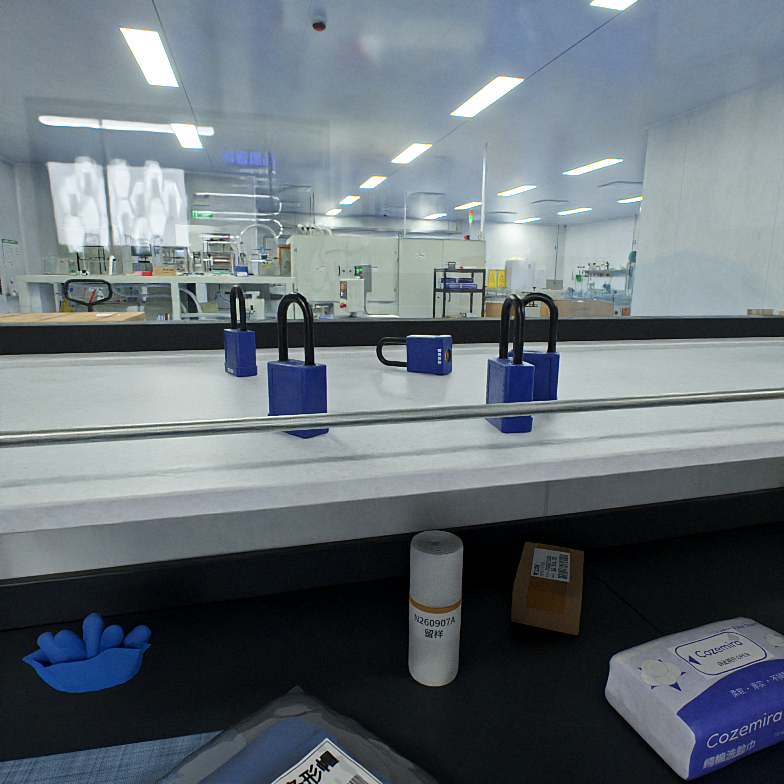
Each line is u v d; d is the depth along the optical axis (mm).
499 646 610
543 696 537
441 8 3399
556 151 7235
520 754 471
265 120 5937
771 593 717
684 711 446
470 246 6820
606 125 5960
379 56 4165
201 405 413
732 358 695
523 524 787
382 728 497
